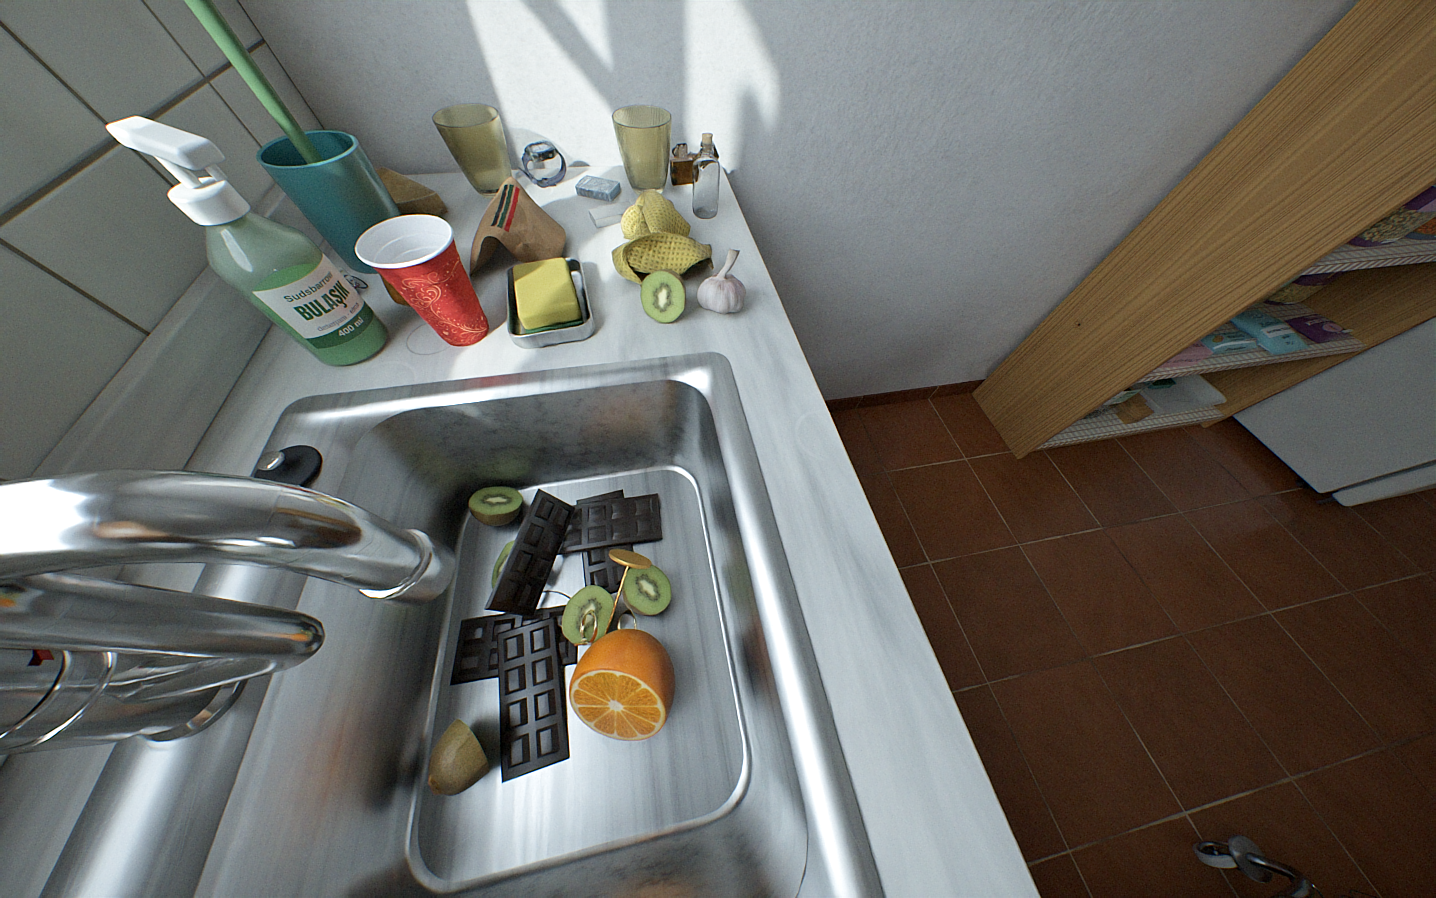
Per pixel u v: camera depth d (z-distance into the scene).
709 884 0.259
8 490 0.075
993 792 0.237
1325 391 1.314
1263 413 1.454
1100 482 1.394
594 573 0.457
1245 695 1.050
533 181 0.595
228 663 0.196
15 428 0.259
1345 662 1.103
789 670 0.266
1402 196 0.656
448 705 0.389
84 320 0.298
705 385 0.401
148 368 0.316
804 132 0.693
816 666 0.267
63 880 0.202
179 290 0.363
